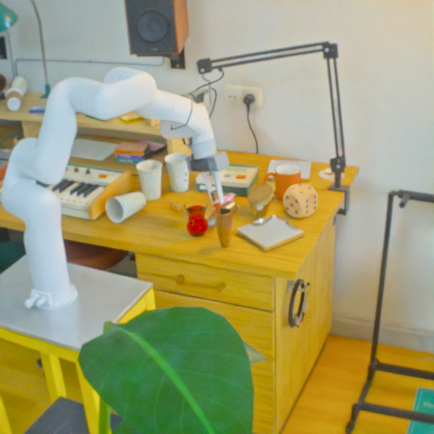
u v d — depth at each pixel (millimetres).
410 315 2822
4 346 2987
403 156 2551
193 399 611
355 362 2825
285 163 2610
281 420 2422
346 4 2387
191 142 2179
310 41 2493
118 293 1991
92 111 1800
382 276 2591
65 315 1908
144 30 2423
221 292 2176
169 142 2557
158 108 2003
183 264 2183
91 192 2395
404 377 2728
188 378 623
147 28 2424
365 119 2544
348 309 2918
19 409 2646
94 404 1860
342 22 2420
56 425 2216
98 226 2297
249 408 612
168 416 593
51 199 1826
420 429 2469
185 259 2148
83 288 2018
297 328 2421
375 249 2754
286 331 2301
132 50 2457
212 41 2629
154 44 2432
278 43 2540
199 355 638
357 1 2368
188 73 2722
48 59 2926
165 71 2754
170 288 2243
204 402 611
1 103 2876
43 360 2336
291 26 2494
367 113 2532
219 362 634
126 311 1927
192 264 2170
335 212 2358
